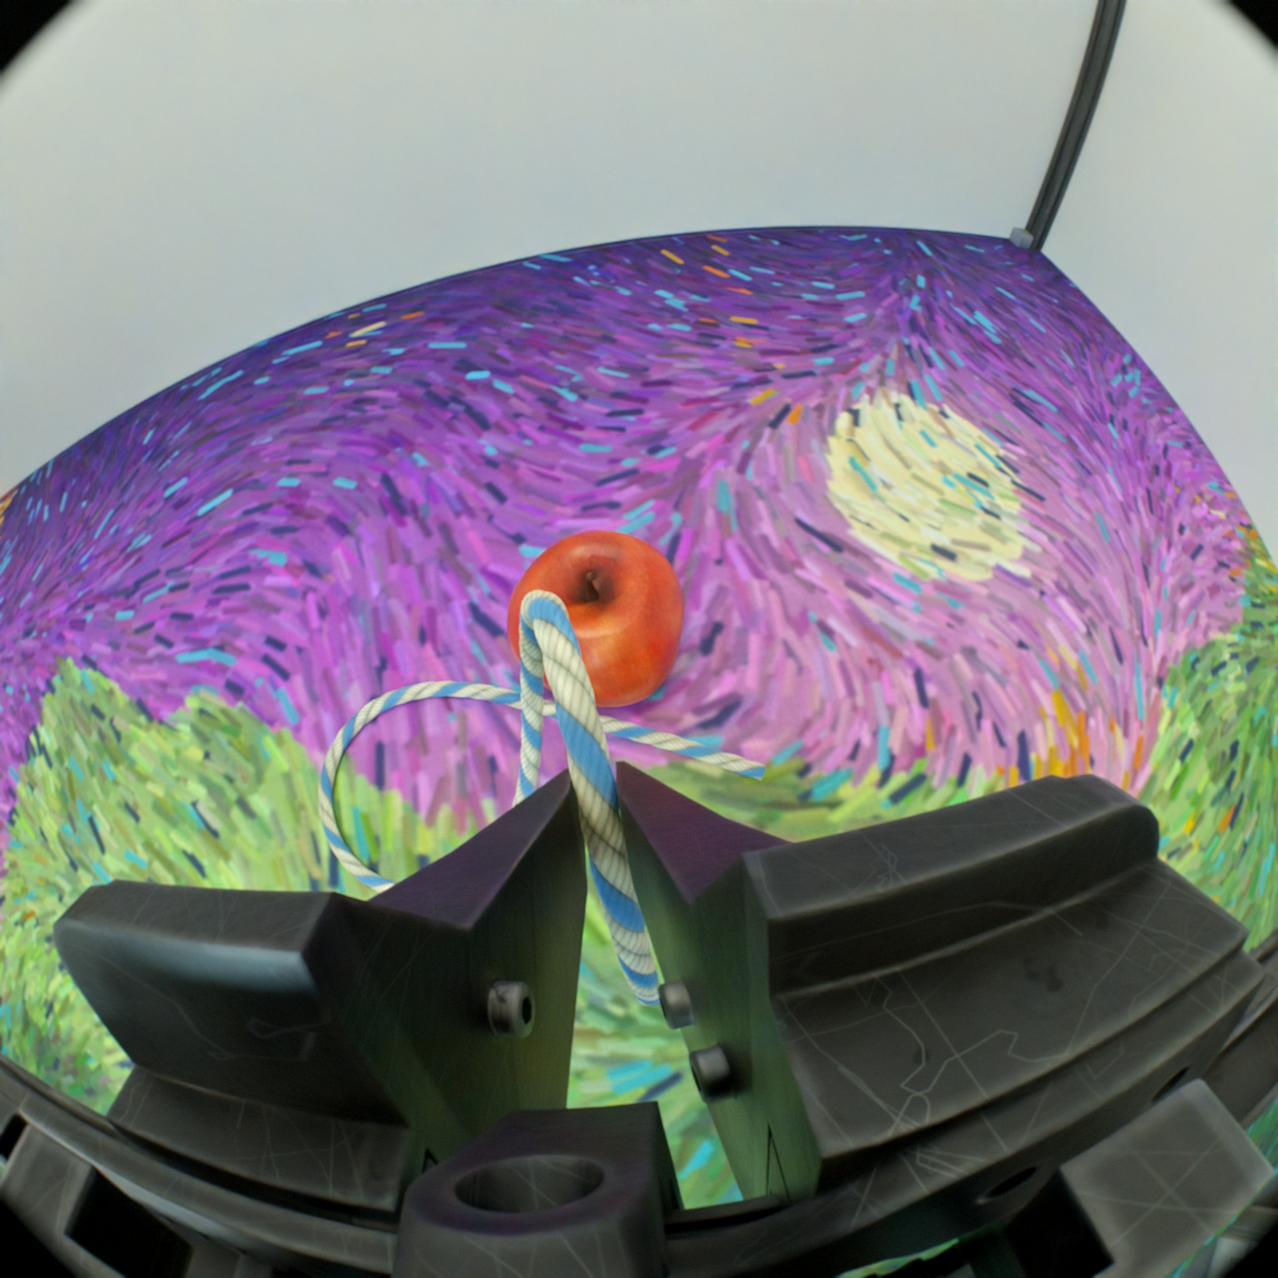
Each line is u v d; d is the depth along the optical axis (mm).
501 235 396
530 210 383
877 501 320
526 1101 52
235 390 373
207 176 247
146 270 283
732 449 333
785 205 425
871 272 418
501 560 304
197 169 237
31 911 208
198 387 380
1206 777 249
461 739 267
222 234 296
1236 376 299
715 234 436
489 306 394
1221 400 326
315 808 252
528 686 176
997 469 333
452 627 290
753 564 303
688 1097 203
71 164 162
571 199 383
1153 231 316
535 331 379
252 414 359
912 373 366
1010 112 326
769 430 340
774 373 360
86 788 247
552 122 317
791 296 398
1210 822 237
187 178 239
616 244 428
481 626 290
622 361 364
